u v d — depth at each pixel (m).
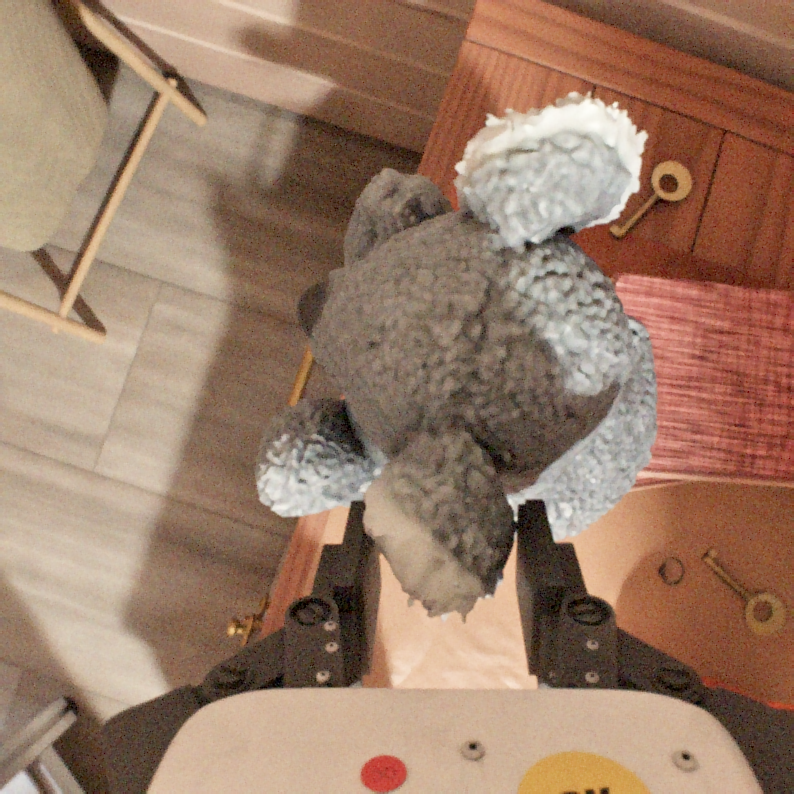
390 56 0.819
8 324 1.016
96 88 0.821
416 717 0.116
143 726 0.134
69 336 1.020
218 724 0.117
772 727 0.128
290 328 1.036
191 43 0.939
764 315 0.453
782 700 0.530
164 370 1.022
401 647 0.519
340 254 1.049
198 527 1.007
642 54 0.566
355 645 0.159
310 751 0.109
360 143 1.064
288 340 1.035
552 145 0.175
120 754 0.128
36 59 0.666
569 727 0.112
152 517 1.005
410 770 0.105
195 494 1.011
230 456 1.017
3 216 0.736
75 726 0.977
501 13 0.563
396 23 0.747
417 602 0.522
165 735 0.132
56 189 0.806
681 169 0.555
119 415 1.014
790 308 0.454
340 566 0.164
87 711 0.979
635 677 0.139
